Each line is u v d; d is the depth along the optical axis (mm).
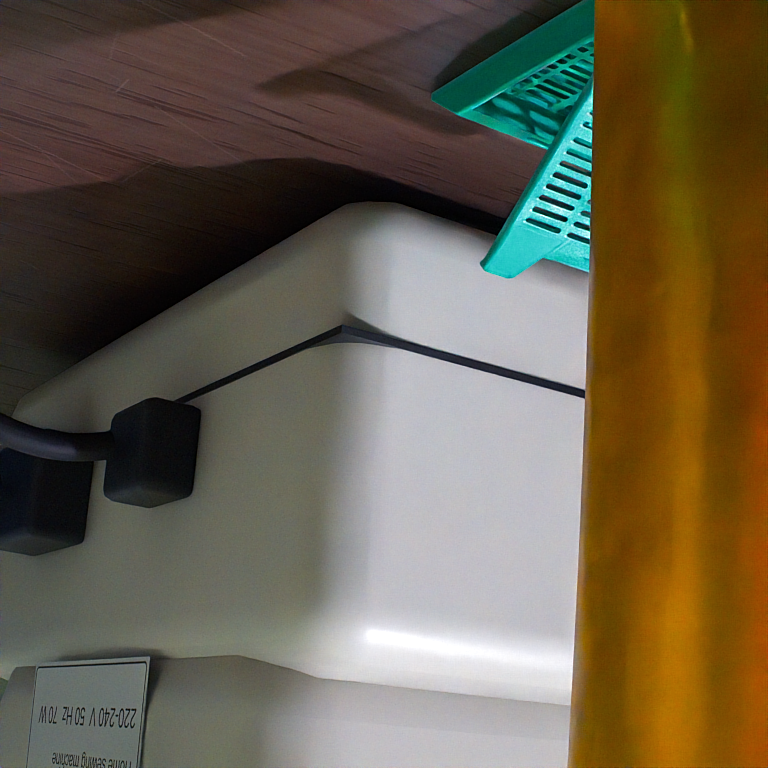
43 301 290
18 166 224
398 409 199
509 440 209
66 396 297
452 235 212
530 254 171
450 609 197
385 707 204
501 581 203
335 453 196
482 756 210
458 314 208
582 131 162
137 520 247
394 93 192
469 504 202
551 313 218
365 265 203
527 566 206
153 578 235
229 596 209
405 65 184
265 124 204
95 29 179
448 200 226
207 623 215
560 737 219
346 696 201
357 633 190
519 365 213
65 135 211
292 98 195
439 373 204
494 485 205
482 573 201
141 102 199
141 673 230
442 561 198
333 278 204
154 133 209
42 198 236
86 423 282
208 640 215
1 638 303
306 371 203
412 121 199
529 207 166
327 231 209
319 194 227
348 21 174
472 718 212
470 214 230
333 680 202
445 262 209
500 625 201
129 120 205
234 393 223
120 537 252
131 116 204
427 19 172
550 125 189
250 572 204
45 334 313
